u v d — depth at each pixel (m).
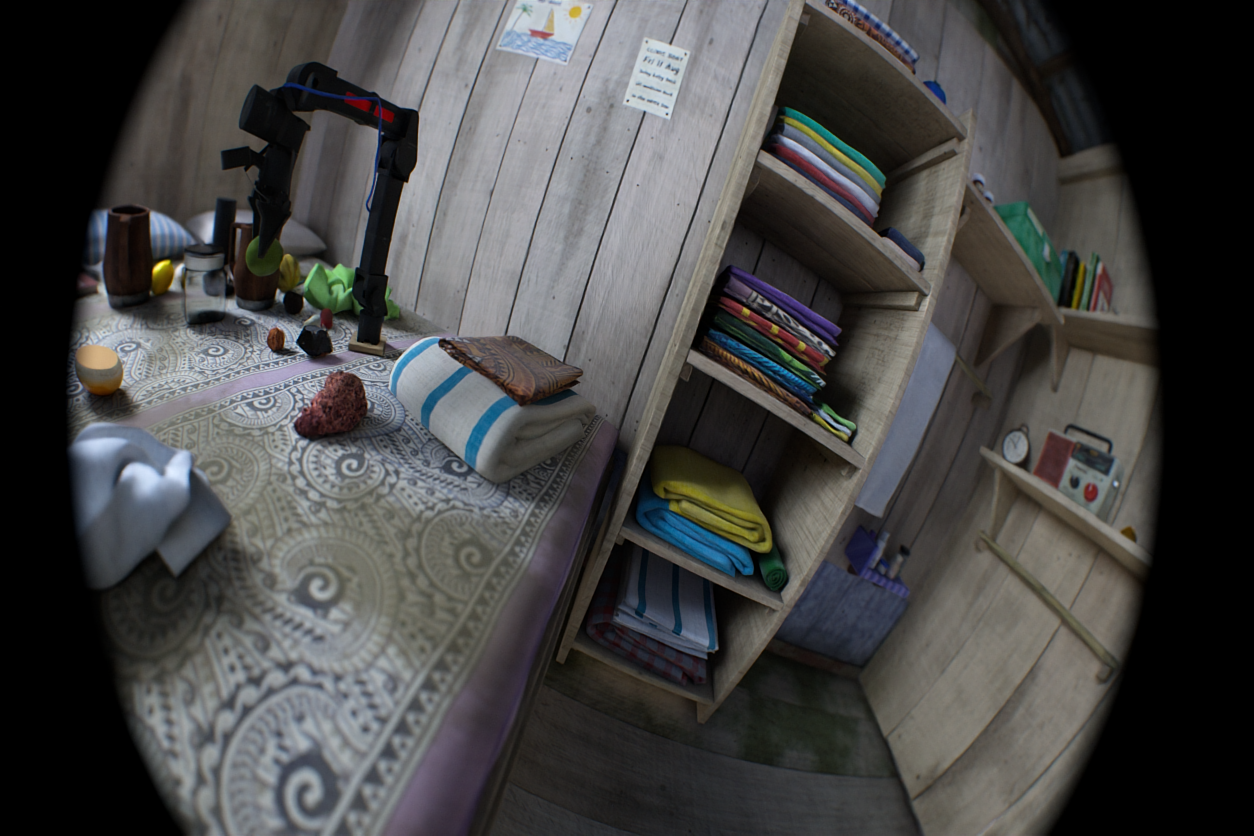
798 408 0.637
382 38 0.855
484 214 0.990
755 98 0.658
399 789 0.156
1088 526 0.319
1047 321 0.518
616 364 1.034
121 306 0.207
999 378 0.783
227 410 0.295
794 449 0.939
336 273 0.763
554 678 0.809
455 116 0.918
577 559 0.640
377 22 0.839
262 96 0.226
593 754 0.669
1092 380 0.415
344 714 0.172
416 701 0.216
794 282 0.891
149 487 0.109
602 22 0.780
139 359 0.205
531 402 0.577
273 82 0.703
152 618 0.092
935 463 0.914
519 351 0.760
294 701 0.152
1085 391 0.442
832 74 0.532
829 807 0.642
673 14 0.743
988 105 0.556
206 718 0.089
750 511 0.724
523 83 0.867
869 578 0.919
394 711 0.199
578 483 0.648
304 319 0.617
